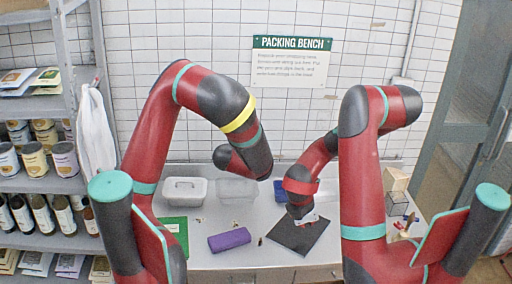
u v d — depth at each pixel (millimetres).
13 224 1358
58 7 834
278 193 1569
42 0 853
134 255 683
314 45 1337
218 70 1371
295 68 1384
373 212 758
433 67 1424
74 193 1179
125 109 1427
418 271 773
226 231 1371
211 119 775
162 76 822
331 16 1283
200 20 1257
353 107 772
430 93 1495
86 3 1177
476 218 640
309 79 1415
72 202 1452
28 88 1122
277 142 1575
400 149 1654
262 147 926
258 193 1564
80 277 1603
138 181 862
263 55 1346
